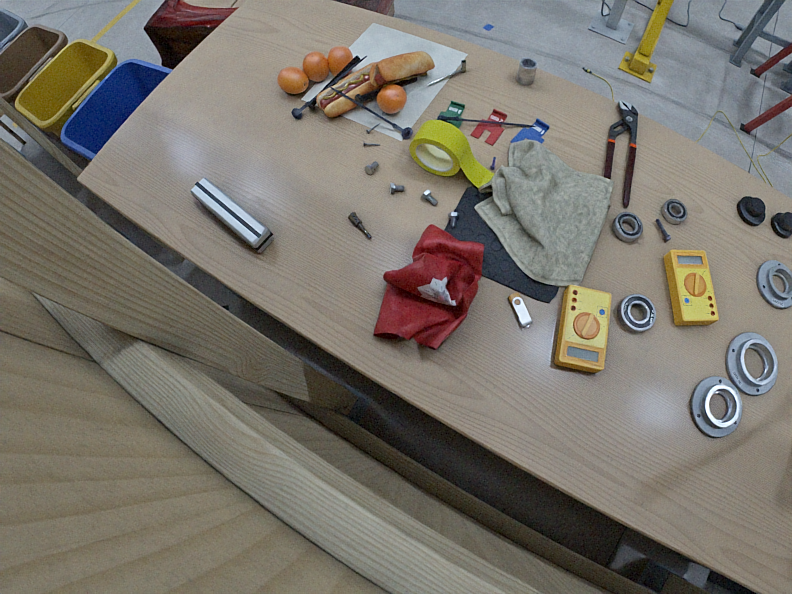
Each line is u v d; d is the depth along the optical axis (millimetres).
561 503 1336
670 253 655
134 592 137
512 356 650
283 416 860
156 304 375
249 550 237
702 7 2089
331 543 307
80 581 122
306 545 299
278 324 1632
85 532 150
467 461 1413
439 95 832
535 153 712
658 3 1975
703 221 697
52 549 127
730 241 680
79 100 1345
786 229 658
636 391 614
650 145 758
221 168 817
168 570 166
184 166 829
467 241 665
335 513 315
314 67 817
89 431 240
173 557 179
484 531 927
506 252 704
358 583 282
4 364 227
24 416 195
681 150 750
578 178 725
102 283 306
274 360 673
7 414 183
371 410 1498
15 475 148
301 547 290
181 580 165
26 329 309
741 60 1918
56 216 243
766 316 628
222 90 894
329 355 1576
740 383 590
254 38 947
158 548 178
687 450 575
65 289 275
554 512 1329
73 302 287
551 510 1332
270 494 323
